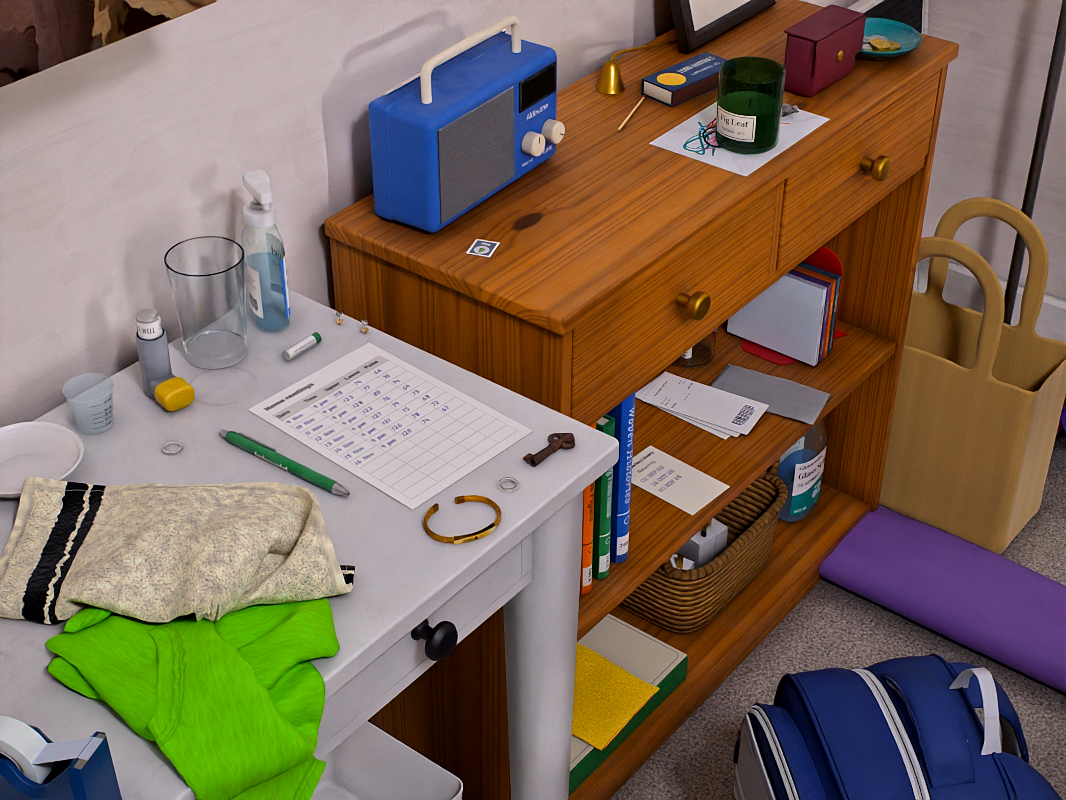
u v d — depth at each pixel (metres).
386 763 1.756
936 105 2.078
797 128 1.847
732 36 2.060
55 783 1.055
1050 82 2.409
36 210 1.404
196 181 1.543
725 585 2.219
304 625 1.199
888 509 2.474
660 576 2.160
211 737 1.130
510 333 1.586
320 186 1.686
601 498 1.808
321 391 1.493
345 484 1.383
